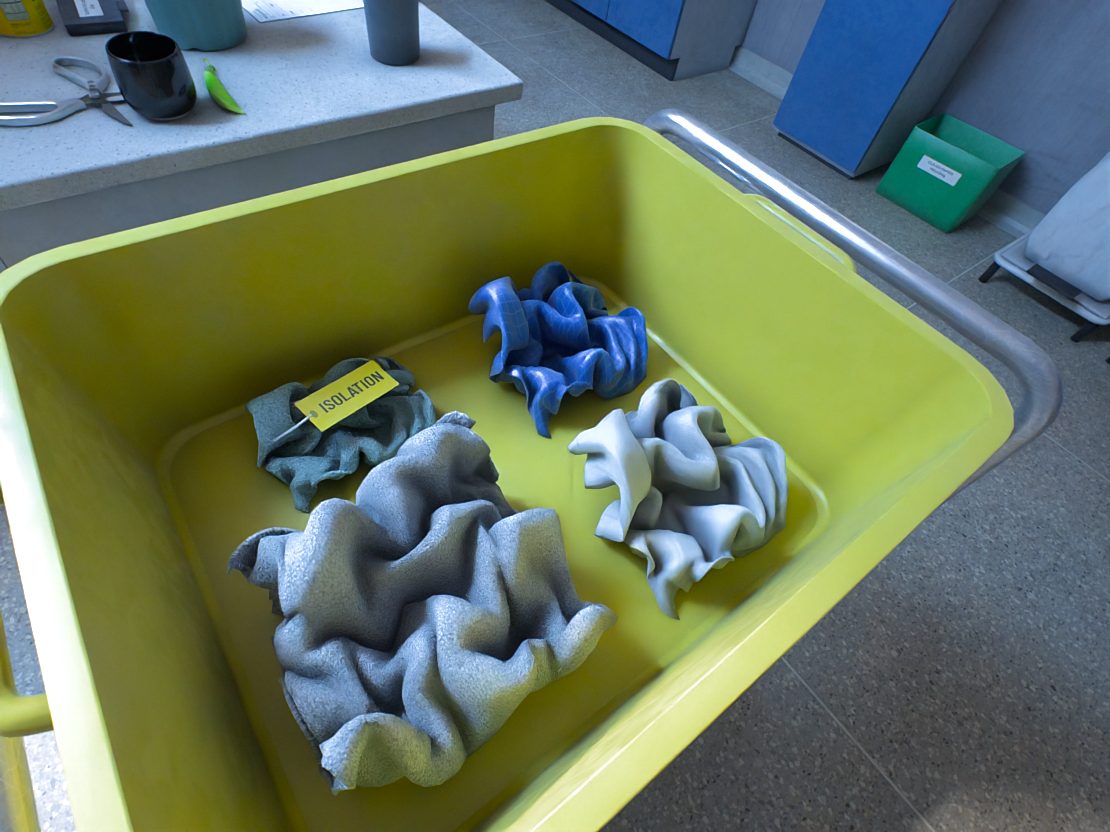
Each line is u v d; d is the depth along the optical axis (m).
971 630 1.221
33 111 0.707
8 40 0.808
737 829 0.957
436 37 0.981
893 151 2.374
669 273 0.541
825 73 2.219
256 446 0.456
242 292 0.410
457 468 0.390
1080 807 1.037
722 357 0.526
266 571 0.341
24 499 0.244
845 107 2.210
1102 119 1.943
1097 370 1.798
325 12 0.987
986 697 1.139
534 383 0.482
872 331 0.406
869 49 2.065
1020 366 0.389
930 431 0.391
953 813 1.008
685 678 0.265
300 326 0.458
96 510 0.290
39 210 0.673
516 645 0.373
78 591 0.230
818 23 2.167
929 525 1.372
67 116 0.712
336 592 0.301
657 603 0.416
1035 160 2.127
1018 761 1.073
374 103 0.820
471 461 0.384
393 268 0.476
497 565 0.339
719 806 0.974
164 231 0.356
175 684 0.270
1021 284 2.041
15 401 0.272
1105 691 1.174
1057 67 1.980
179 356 0.413
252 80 0.820
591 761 0.239
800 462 0.499
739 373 0.517
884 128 2.169
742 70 2.891
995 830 1.000
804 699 1.097
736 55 2.898
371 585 0.330
